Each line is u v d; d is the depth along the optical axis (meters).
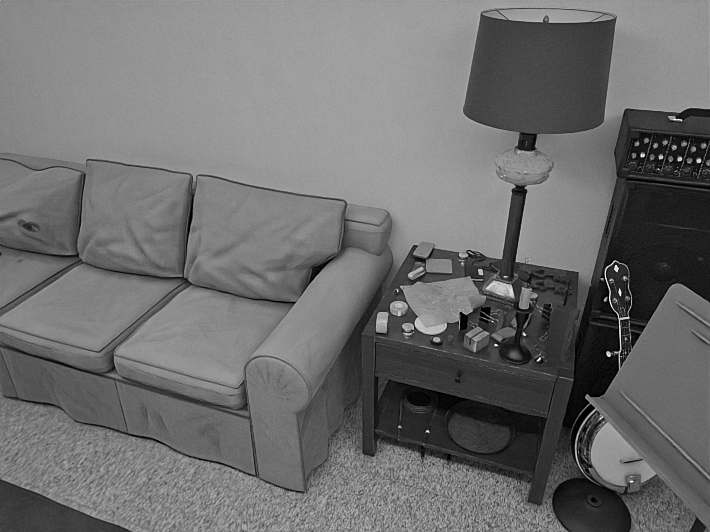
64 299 2.186
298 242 2.055
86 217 2.307
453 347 1.714
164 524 1.837
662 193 1.644
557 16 1.658
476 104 1.563
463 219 2.206
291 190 2.426
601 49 1.419
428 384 1.795
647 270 1.773
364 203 2.329
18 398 2.344
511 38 1.419
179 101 2.402
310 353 1.709
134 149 2.623
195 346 1.924
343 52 2.044
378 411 2.078
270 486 1.961
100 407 2.118
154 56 2.335
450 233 2.257
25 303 2.175
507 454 1.902
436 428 2.005
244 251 2.070
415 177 2.190
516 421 2.031
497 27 1.442
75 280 2.294
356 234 2.172
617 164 1.668
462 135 2.041
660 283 1.852
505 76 1.460
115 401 2.072
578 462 1.893
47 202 2.383
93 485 1.970
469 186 2.129
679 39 1.667
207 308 2.100
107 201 2.264
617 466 1.865
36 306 2.146
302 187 2.398
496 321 1.828
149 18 2.255
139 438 2.153
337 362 2.029
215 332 1.980
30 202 2.366
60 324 2.064
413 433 1.985
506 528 1.817
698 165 1.567
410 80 2.009
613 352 1.783
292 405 1.710
